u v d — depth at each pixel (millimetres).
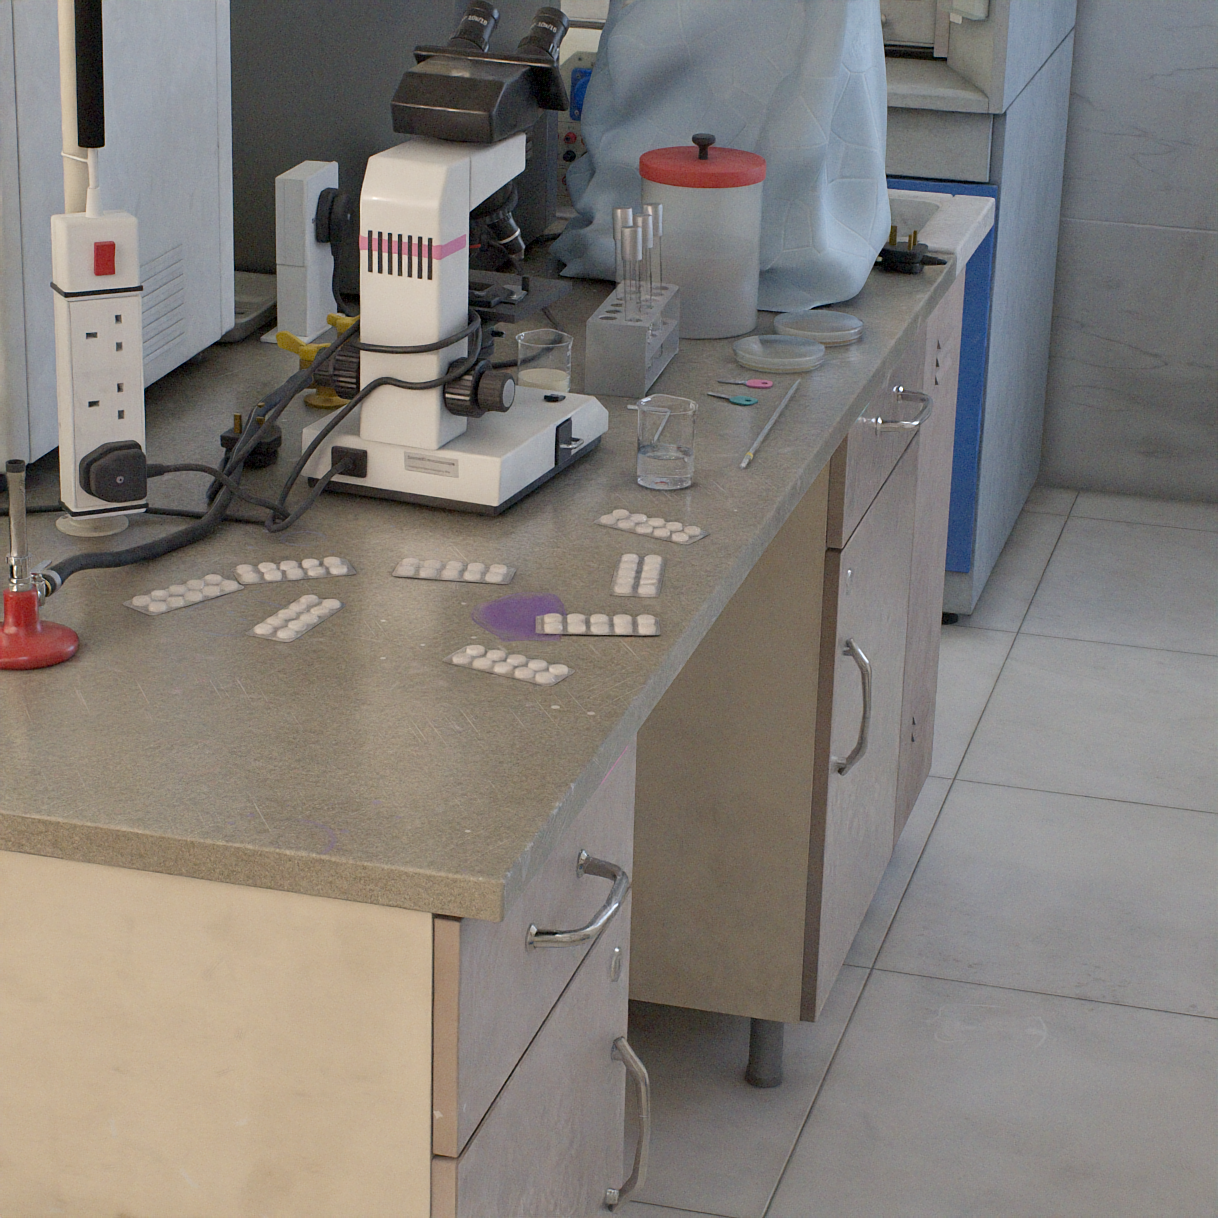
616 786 2342
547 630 2358
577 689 2252
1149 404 5414
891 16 4580
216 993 2036
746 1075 3464
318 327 3129
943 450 3806
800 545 3196
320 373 2627
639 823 3350
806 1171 3286
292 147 3199
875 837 3637
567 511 2630
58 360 2482
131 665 2273
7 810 2029
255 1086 2052
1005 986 3697
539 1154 2243
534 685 2257
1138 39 5214
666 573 2491
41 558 2485
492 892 1951
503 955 2083
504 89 2579
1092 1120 3403
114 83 2700
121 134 2727
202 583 2429
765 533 2629
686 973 3396
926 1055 3532
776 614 3228
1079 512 5381
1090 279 5369
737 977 3380
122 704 2202
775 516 2663
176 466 2509
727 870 3341
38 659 2258
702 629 2430
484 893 1953
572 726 2186
